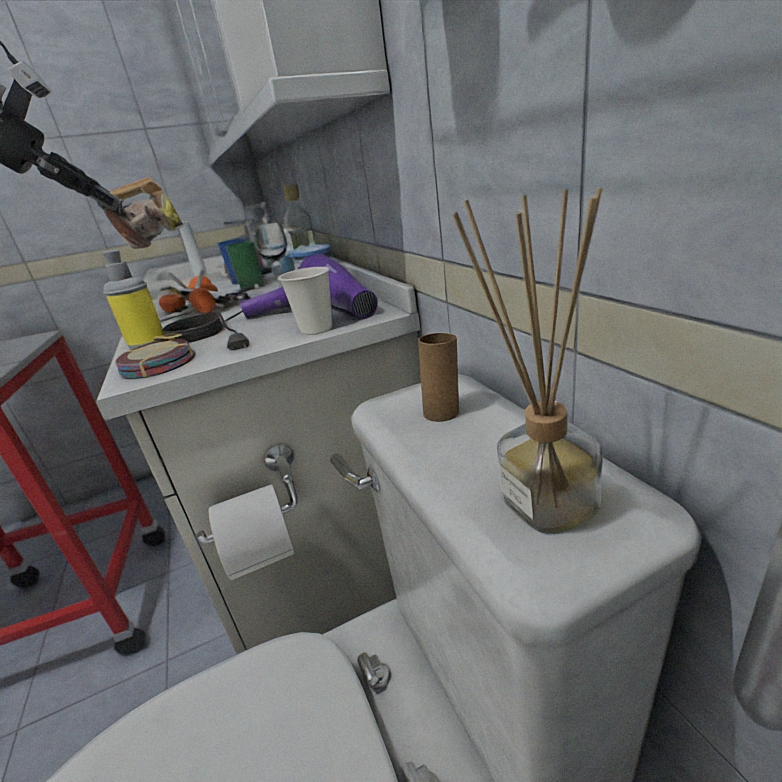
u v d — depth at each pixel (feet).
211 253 5.762
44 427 5.652
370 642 2.291
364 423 1.808
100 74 4.731
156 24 4.779
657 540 1.103
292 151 3.834
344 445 2.588
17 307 5.119
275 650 2.154
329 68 1.886
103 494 6.185
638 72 1.007
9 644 4.189
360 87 1.949
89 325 5.475
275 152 4.399
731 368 1.015
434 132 1.808
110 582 3.809
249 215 5.793
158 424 2.110
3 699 3.713
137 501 4.796
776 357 0.925
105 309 5.487
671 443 1.222
